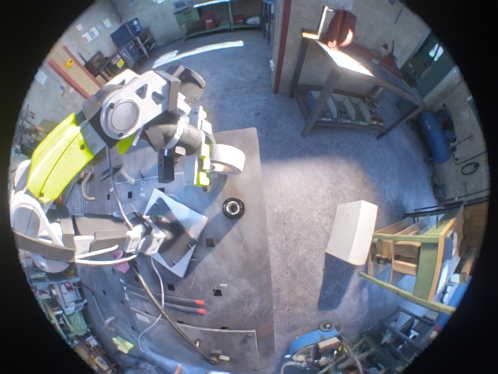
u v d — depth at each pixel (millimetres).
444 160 752
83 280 319
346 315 895
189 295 337
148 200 404
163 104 126
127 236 181
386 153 1264
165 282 346
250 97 1456
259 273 350
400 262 548
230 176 410
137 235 203
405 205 1110
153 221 310
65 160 51
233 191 401
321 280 1031
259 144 1320
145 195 409
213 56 1732
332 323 831
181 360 243
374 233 901
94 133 74
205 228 382
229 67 1619
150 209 374
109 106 70
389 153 1263
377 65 522
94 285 320
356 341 728
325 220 1150
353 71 495
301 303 989
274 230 1155
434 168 1135
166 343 268
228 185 405
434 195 1072
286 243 1127
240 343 281
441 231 269
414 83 438
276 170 1261
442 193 872
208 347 274
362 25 392
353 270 1022
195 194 403
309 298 996
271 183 1238
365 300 912
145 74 83
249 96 1460
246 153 423
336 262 1059
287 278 1058
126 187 419
